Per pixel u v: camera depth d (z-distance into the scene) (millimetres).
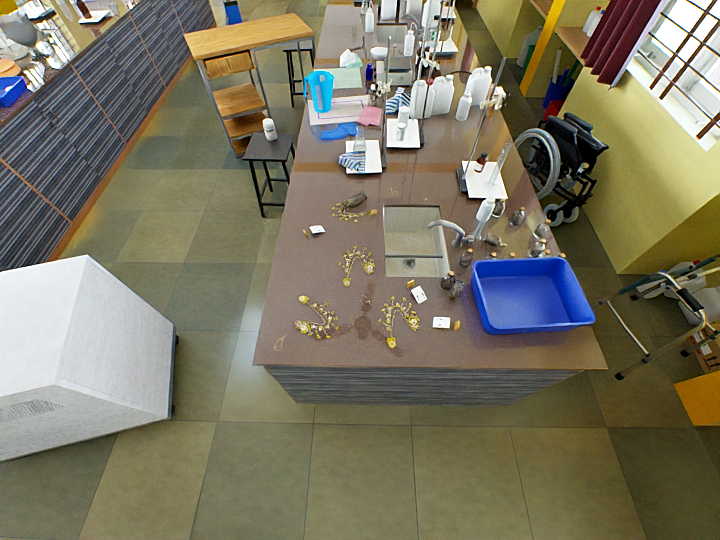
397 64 2247
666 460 1763
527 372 1287
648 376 2023
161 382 1814
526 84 3879
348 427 1879
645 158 2214
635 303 2318
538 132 2537
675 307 2296
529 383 1439
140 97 3524
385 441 1836
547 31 3424
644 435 1835
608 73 2407
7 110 2209
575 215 2619
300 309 1312
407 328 1261
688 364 2063
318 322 1279
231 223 2792
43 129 2448
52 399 1219
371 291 1357
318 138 1970
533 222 1568
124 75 3279
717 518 1613
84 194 2831
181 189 3044
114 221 2820
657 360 2080
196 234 2725
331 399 1826
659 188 2106
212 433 1866
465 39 2773
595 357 1188
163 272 2508
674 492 1679
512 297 1331
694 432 1839
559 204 2888
